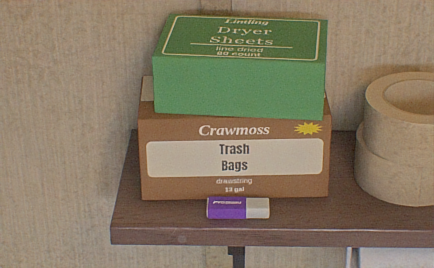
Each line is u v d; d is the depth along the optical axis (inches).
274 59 37.11
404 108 41.42
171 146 38.94
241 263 48.79
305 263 48.80
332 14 42.35
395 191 39.46
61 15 42.81
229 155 39.18
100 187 47.05
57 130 45.62
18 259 49.30
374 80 43.80
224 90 37.85
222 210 38.78
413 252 41.86
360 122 44.85
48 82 44.42
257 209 38.74
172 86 38.04
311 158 39.31
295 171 39.59
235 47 38.08
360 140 40.38
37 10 42.74
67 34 43.24
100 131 45.56
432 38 42.73
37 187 47.18
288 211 39.36
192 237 38.66
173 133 38.65
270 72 37.24
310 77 37.14
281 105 37.87
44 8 42.68
